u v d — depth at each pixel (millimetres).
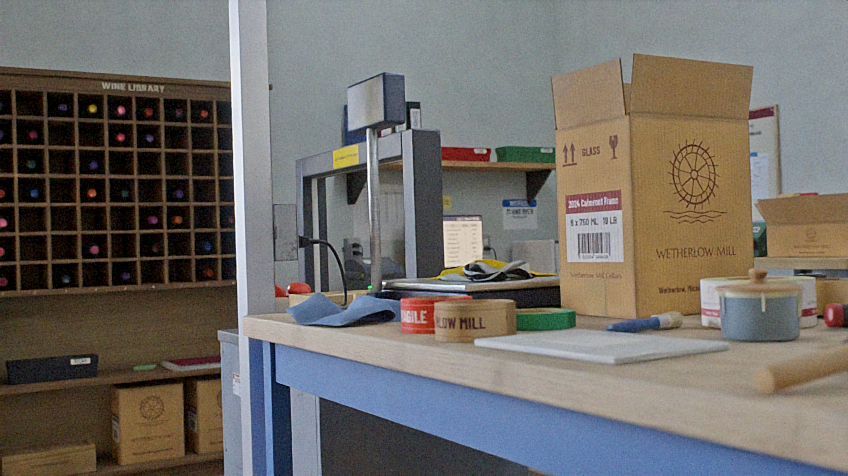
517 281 1554
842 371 696
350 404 1373
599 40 4881
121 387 3768
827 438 605
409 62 4721
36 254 3770
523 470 2189
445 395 1122
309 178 2649
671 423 731
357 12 4574
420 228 2048
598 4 4882
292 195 4369
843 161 3612
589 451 882
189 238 3841
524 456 977
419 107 4468
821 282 1257
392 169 4610
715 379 756
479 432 1056
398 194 4665
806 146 3761
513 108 5056
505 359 940
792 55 3811
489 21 4988
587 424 883
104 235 3705
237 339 2390
